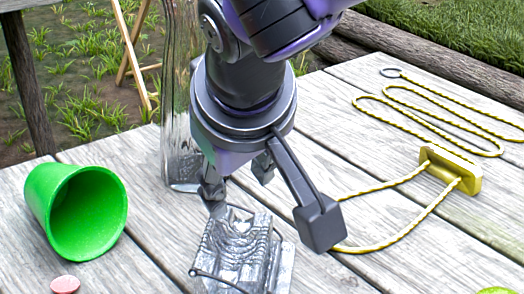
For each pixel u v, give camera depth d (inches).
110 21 144.59
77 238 29.51
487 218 32.02
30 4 75.01
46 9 151.21
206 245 26.97
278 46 14.08
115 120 105.73
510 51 89.67
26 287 26.96
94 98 113.69
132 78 120.87
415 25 103.09
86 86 117.54
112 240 29.14
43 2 75.85
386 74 45.63
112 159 35.71
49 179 28.66
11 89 114.83
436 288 27.71
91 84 118.28
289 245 29.77
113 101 112.93
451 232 31.03
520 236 30.86
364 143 37.92
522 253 29.80
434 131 39.13
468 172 33.42
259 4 14.03
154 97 107.87
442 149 35.08
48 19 145.71
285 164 18.51
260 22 14.11
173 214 31.65
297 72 117.97
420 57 98.81
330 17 14.25
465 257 29.49
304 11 13.97
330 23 14.24
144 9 106.25
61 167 29.28
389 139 38.38
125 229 30.79
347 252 29.41
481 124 39.68
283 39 14.00
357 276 28.24
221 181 21.36
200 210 31.99
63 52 130.10
